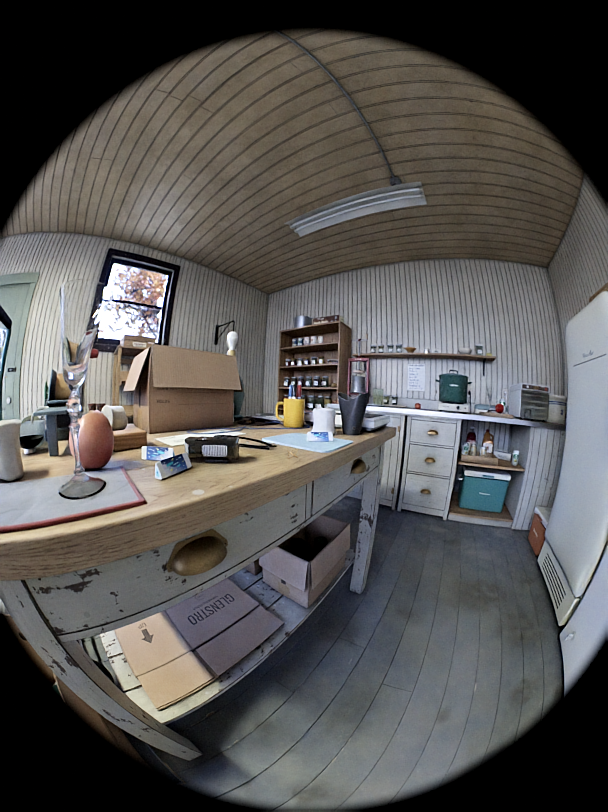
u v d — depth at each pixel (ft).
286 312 11.075
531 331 4.896
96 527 0.373
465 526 5.054
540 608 1.496
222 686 1.051
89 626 0.296
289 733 0.880
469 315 6.327
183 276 7.358
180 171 2.862
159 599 0.621
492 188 2.406
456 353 6.789
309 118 1.994
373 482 3.107
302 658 2.008
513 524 4.261
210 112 1.375
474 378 6.473
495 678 0.882
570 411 2.182
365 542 3.197
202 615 1.831
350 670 1.797
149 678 0.771
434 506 5.775
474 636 1.787
